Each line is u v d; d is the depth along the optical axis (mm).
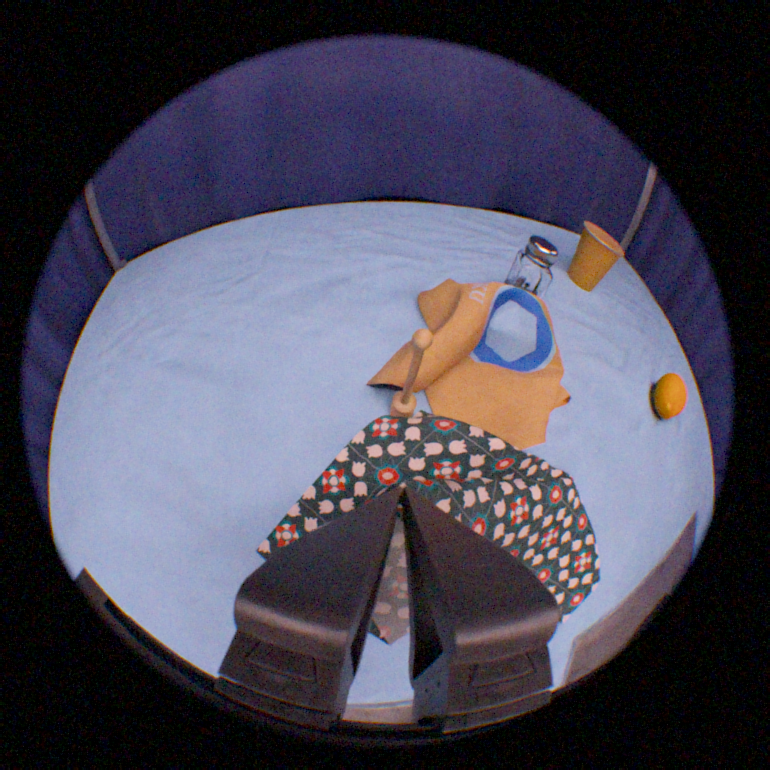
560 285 358
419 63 167
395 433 209
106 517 167
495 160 362
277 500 205
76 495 164
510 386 221
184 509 192
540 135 282
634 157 180
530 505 166
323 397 251
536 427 191
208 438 226
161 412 235
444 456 193
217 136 246
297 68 152
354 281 327
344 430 237
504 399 219
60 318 219
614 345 306
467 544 55
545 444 234
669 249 286
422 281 331
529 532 167
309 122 280
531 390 209
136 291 340
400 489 99
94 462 194
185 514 190
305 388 255
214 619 144
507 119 263
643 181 235
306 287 321
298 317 296
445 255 365
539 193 423
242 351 273
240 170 338
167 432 225
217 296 317
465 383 243
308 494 208
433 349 217
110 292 352
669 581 103
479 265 359
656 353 313
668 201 185
